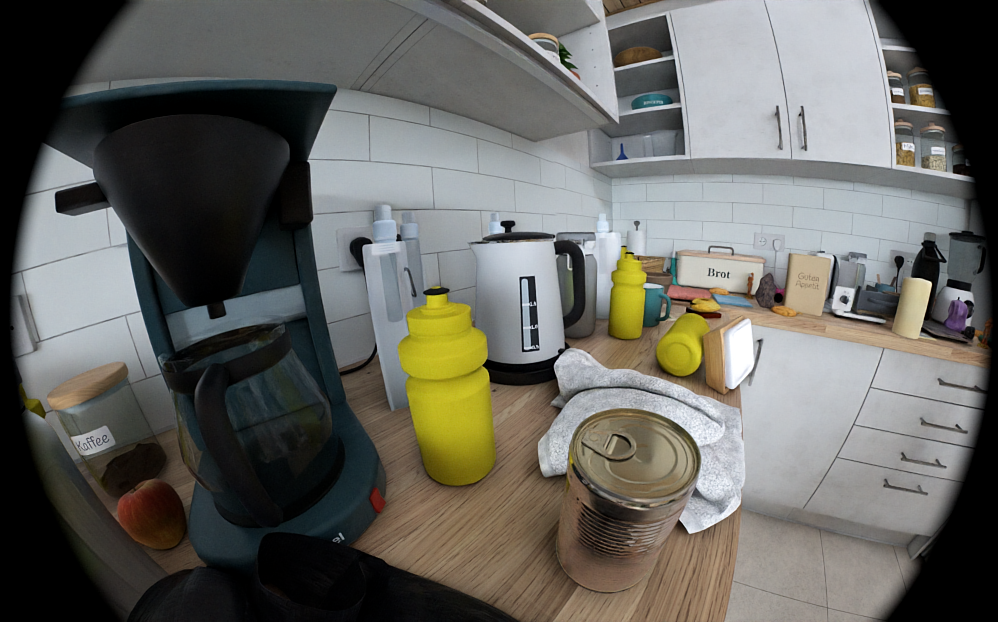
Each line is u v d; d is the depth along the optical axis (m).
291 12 0.173
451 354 0.194
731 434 0.231
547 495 0.216
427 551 0.165
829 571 0.399
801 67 0.461
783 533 0.632
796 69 0.477
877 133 0.359
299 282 0.252
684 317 0.457
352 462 0.208
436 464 0.222
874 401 0.422
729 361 0.312
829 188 0.692
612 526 0.107
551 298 0.407
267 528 0.130
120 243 0.179
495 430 0.311
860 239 0.642
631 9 0.961
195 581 0.056
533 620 0.115
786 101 0.555
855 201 0.620
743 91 0.644
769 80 0.562
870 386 0.438
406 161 0.519
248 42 0.188
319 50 0.260
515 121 0.650
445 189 0.608
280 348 0.164
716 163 0.872
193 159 0.084
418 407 0.208
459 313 0.205
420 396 0.205
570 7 0.491
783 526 0.660
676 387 0.231
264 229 0.216
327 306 0.453
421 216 0.574
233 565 0.097
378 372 0.463
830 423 0.533
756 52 0.546
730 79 0.657
